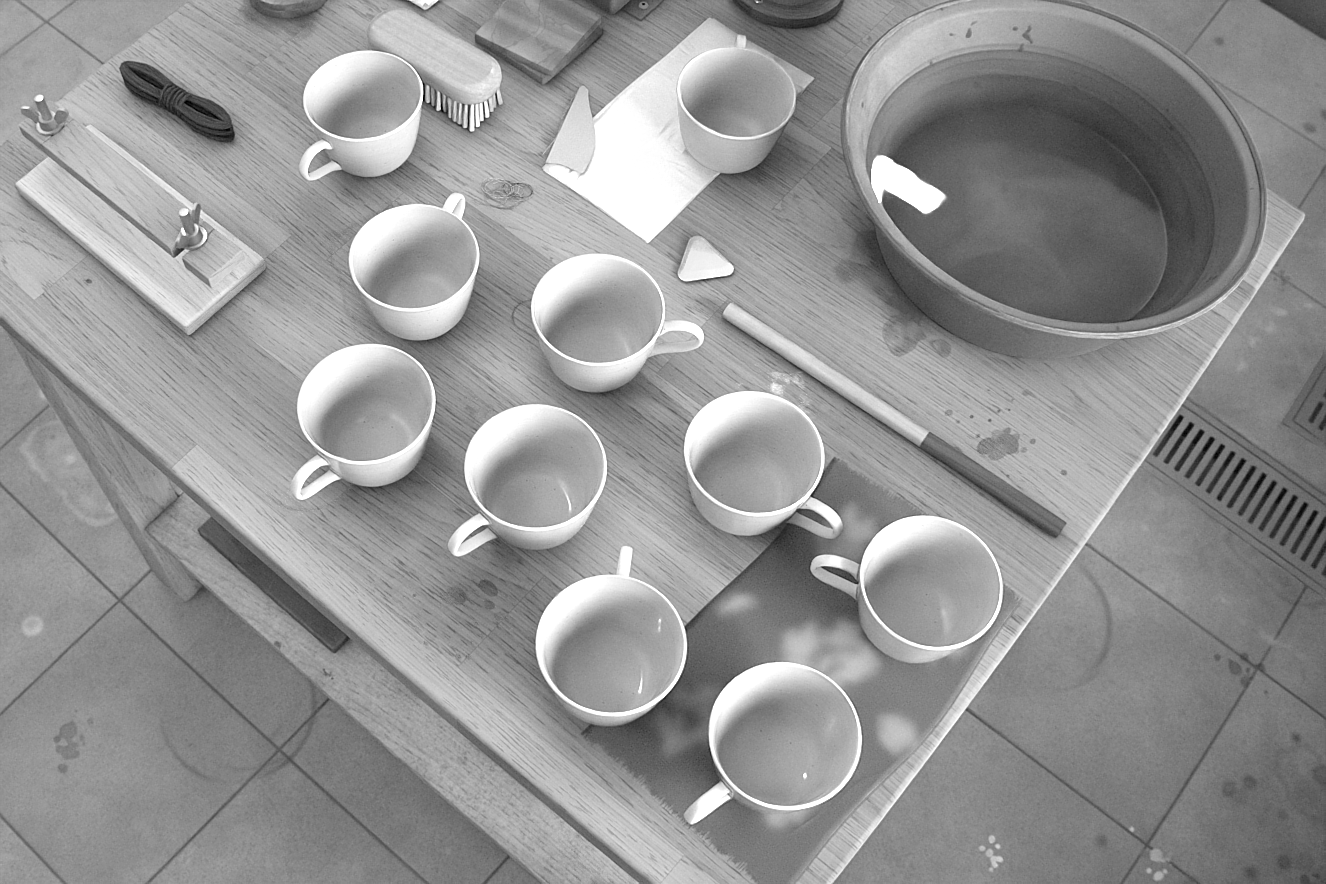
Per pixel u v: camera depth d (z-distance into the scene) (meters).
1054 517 1.005
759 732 0.941
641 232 1.143
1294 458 1.930
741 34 1.249
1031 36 1.134
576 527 0.970
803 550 1.010
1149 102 1.118
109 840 1.693
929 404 1.067
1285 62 2.297
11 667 1.801
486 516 0.958
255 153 1.188
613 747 0.943
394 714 1.526
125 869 1.676
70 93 1.224
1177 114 1.100
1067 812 1.697
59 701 1.779
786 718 0.941
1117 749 1.734
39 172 1.162
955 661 0.968
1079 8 1.115
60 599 1.847
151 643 1.817
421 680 0.967
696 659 0.972
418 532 1.020
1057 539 1.012
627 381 1.055
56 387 1.338
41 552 1.879
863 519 1.021
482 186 1.168
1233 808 1.692
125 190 1.085
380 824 1.704
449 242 1.088
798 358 1.073
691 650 0.975
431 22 1.194
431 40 1.180
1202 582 1.842
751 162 1.143
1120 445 1.048
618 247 1.137
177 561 1.752
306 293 1.119
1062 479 1.035
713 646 0.976
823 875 0.900
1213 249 1.044
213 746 1.751
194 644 1.816
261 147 1.191
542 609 0.991
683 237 1.142
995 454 1.046
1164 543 1.870
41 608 1.840
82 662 1.804
